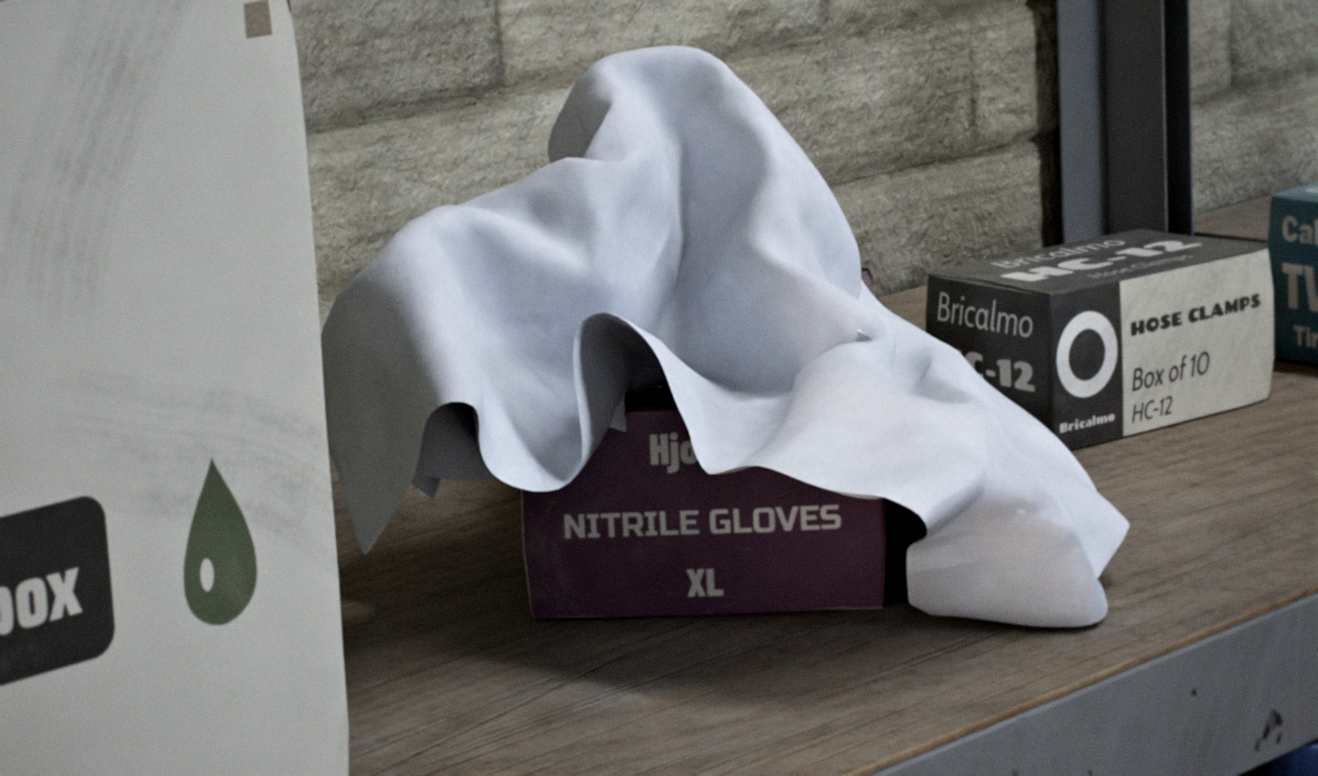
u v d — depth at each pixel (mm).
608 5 1469
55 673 847
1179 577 1106
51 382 837
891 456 1007
